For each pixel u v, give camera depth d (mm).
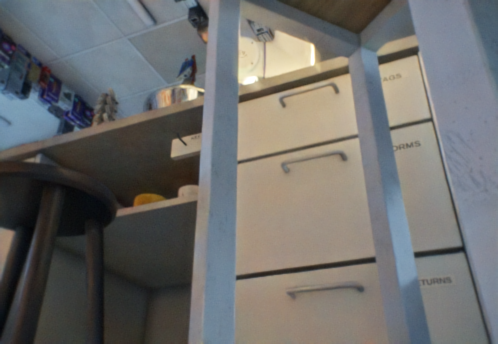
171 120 1231
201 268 520
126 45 3798
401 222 682
